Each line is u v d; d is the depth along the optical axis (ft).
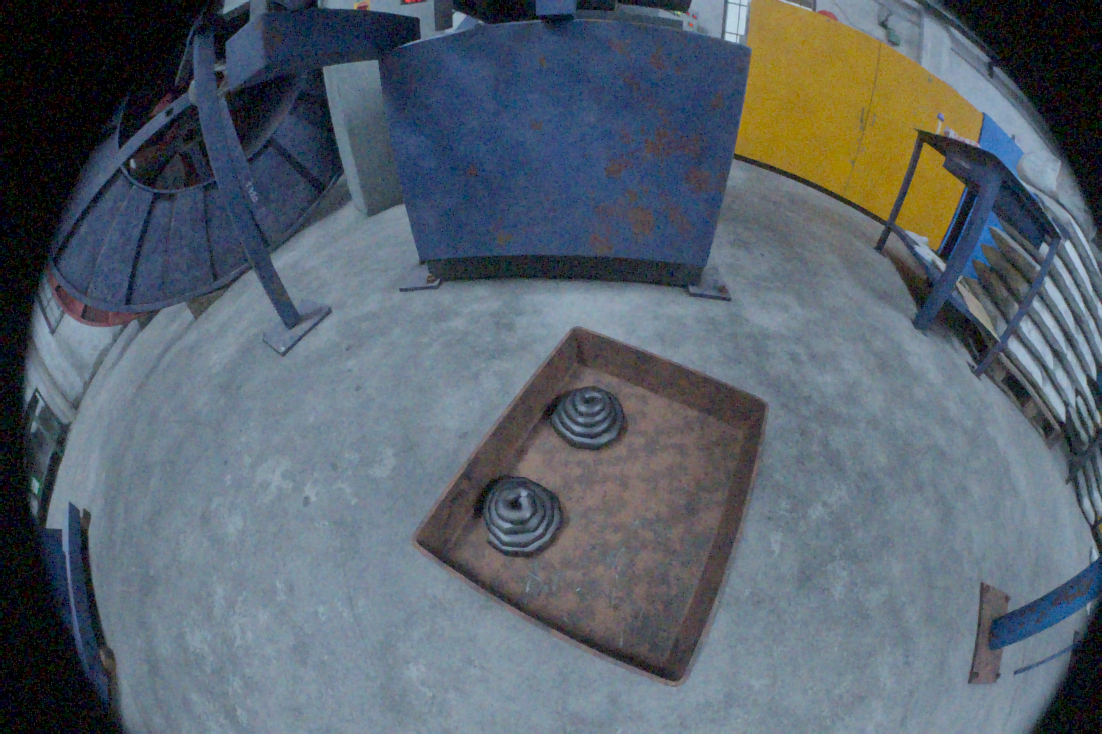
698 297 2.706
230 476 1.616
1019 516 1.288
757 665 1.174
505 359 2.228
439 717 1.036
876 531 1.508
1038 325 1.414
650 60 1.158
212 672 0.801
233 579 1.219
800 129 5.397
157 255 1.845
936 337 2.854
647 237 2.174
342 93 2.350
